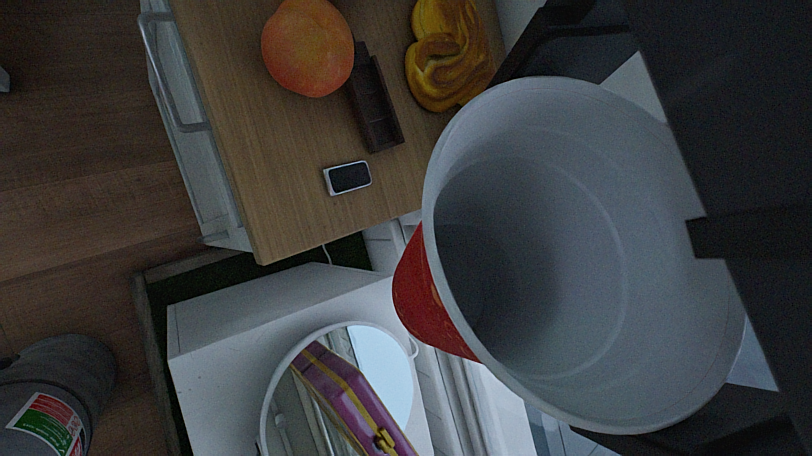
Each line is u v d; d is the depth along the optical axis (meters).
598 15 0.076
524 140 0.108
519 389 0.063
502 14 0.538
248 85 0.341
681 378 0.078
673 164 0.095
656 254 0.101
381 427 0.451
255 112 0.343
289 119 0.361
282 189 0.354
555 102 0.096
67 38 0.875
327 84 0.329
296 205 0.361
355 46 0.365
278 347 0.539
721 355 0.078
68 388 0.608
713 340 0.081
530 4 0.500
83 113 0.885
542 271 0.144
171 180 0.980
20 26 0.831
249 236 0.350
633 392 0.079
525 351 0.124
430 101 0.444
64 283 0.853
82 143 0.882
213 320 0.613
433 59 0.426
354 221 0.396
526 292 0.153
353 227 0.395
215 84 0.325
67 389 0.603
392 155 0.427
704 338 0.083
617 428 0.065
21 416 0.482
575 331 0.115
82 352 0.775
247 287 0.848
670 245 0.099
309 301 0.600
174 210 0.981
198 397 0.479
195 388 0.478
